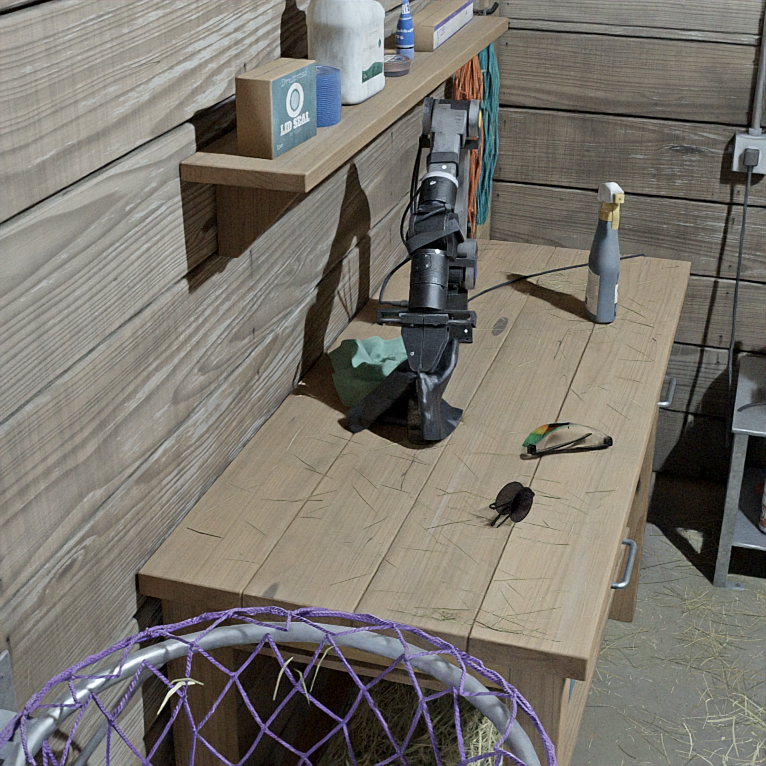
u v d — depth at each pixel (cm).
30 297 128.1
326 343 223.0
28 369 129.6
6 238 122.4
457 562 162.8
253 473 183.0
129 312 149.5
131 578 159.8
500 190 332.9
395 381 189.5
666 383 341.8
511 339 226.7
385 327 231.2
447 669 132.5
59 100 128.2
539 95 319.1
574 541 167.3
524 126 323.6
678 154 314.9
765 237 317.2
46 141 127.0
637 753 253.5
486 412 200.9
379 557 163.6
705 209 318.8
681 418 344.9
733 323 315.6
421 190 195.5
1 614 131.4
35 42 122.5
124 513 155.5
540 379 211.9
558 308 239.5
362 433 194.2
